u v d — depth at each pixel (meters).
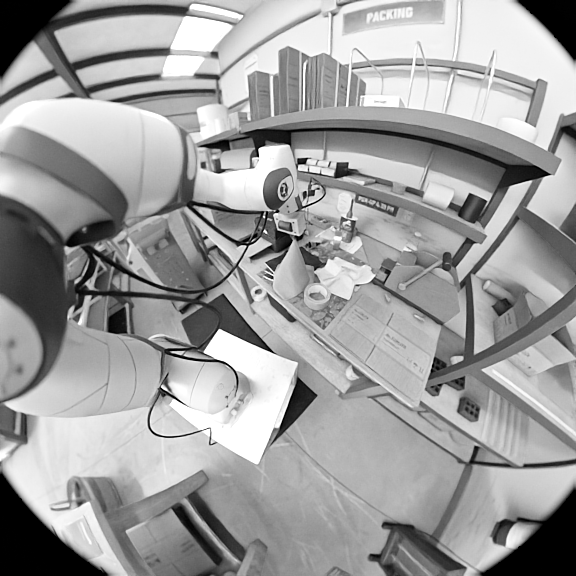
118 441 0.579
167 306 1.616
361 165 0.793
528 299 0.266
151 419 0.788
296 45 0.503
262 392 0.501
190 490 0.406
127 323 1.274
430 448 0.641
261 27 0.477
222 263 1.789
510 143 0.133
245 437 0.386
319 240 0.952
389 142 0.615
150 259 1.057
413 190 0.620
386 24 0.228
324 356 1.094
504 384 0.233
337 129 0.696
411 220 0.725
